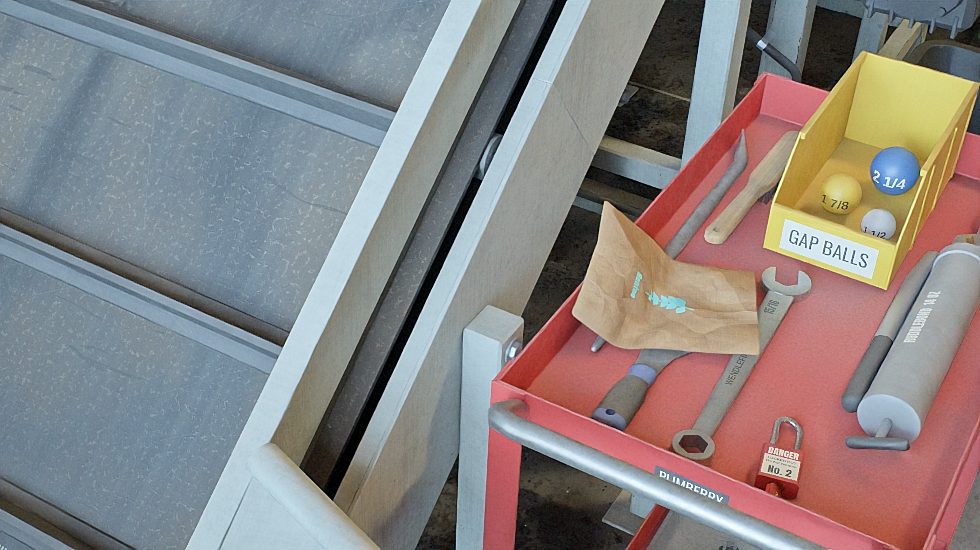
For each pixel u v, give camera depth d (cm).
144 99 146.9
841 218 153.0
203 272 138.3
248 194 139.5
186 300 137.0
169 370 136.0
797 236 145.3
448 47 120.9
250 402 132.3
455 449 142.0
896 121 162.5
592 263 134.6
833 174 152.6
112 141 146.5
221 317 135.2
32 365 141.0
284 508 111.2
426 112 119.6
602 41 139.3
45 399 139.3
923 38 302.2
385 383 145.8
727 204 155.9
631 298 136.5
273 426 114.8
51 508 134.8
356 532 106.3
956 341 131.1
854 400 127.3
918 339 128.7
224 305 135.9
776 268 146.5
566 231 283.1
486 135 133.5
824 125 154.2
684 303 140.1
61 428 137.7
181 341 136.6
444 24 121.7
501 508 131.0
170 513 131.3
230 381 133.7
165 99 146.1
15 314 143.5
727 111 173.5
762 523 105.9
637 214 228.4
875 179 155.4
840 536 110.5
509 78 134.6
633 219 236.1
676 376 131.9
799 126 170.4
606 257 135.5
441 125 128.3
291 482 110.1
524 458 229.9
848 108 163.4
